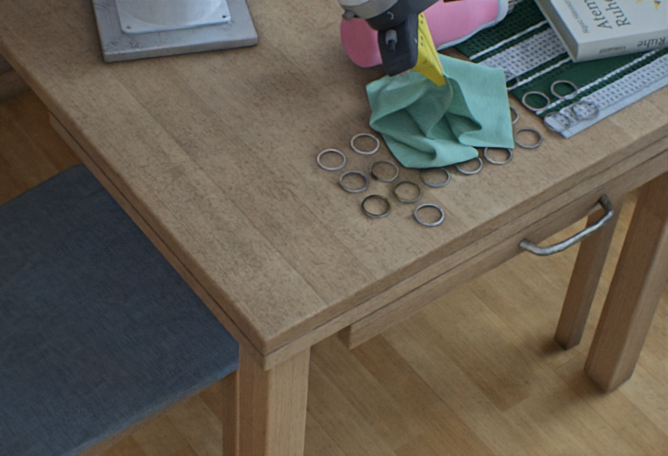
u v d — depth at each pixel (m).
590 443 2.166
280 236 1.418
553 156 1.520
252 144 1.508
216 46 1.606
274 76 1.586
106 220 1.826
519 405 2.209
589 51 1.614
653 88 1.603
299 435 1.637
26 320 1.705
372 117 1.527
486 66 1.614
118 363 1.667
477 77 1.591
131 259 1.781
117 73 1.575
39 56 1.588
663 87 1.609
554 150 1.527
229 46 1.611
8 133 2.570
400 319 1.480
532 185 1.488
